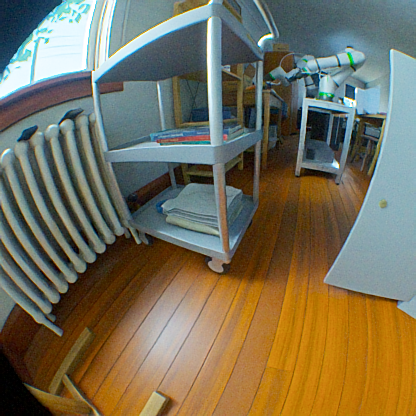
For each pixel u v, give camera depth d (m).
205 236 0.552
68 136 0.289
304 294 0.514
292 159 1.853
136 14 0.287
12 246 0.129
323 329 0.397
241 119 1.242
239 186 1.215
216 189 0.349
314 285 0.540
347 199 1.074
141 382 0.237
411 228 0.261
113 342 0.317
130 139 0.696
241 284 0.559
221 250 0.500
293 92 3.058
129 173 0.753
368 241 0.340
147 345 0.344
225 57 0.362
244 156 1.911
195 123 0.922
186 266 0.620
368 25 0.966
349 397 0.186
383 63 2.173
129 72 0.316
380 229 0.309
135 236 0.690
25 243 0.182
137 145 0.537
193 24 0.155
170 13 0.452
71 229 0.367
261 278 0.580
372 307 0.421
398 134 0.196
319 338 0.375
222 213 0.383
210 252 0.485
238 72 1.010
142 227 0.567
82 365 0.195
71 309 0.352
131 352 0.310
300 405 0.207
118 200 0.568
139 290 0.506
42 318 0.184
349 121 0.956
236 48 0.293
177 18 0.144
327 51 2.884
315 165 1.263
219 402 0.229
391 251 0.316
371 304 0.432
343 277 0.436
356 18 0.935
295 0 0.993
